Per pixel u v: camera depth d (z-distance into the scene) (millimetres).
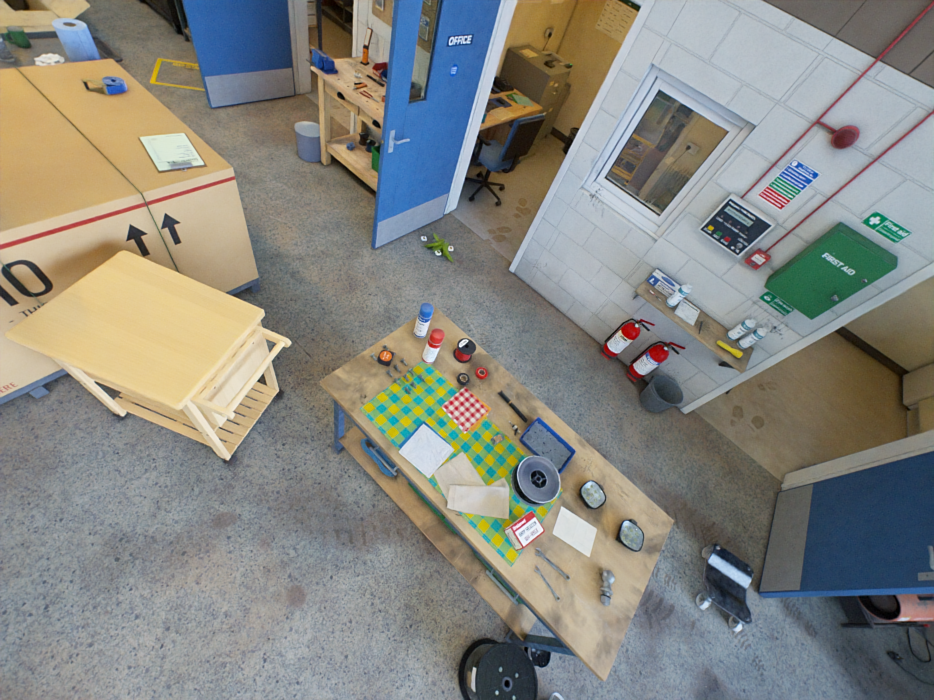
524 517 1546
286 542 2101
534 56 4402
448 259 3673
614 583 1575
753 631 2487
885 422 4026
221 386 1694
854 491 2574
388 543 2226
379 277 3324
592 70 4978
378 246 3500
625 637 2275
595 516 1712
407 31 2220
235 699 1729
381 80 3397
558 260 3391
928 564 1937
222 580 1944
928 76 1668
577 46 4946
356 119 4113
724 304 2692
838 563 2318
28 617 1703
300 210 3523
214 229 2306
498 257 3878
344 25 5820
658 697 2152
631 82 2369
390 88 2407
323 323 2925
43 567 1803
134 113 2171
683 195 2575
